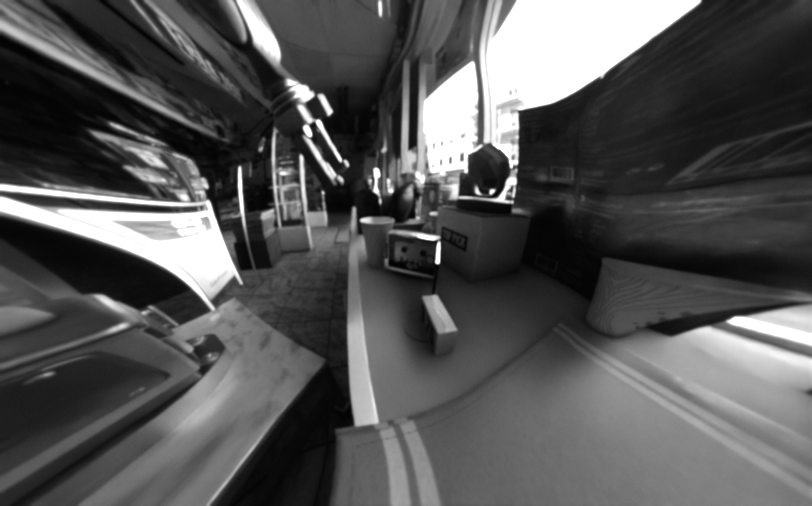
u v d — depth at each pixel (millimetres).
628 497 80
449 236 398
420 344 204
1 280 524
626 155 182
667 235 164
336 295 1180
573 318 208
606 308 165
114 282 606
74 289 569
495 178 324
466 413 114
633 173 178
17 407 151
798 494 98
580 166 246
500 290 318
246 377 252
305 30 1323
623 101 185
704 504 86
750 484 95
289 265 1589
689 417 110
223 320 388
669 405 113
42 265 537
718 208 151
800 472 104
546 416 97
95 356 159
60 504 173
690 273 147
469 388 145
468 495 70
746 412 120
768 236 144
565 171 289
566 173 287
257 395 226
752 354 171
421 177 1317
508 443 85
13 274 523
